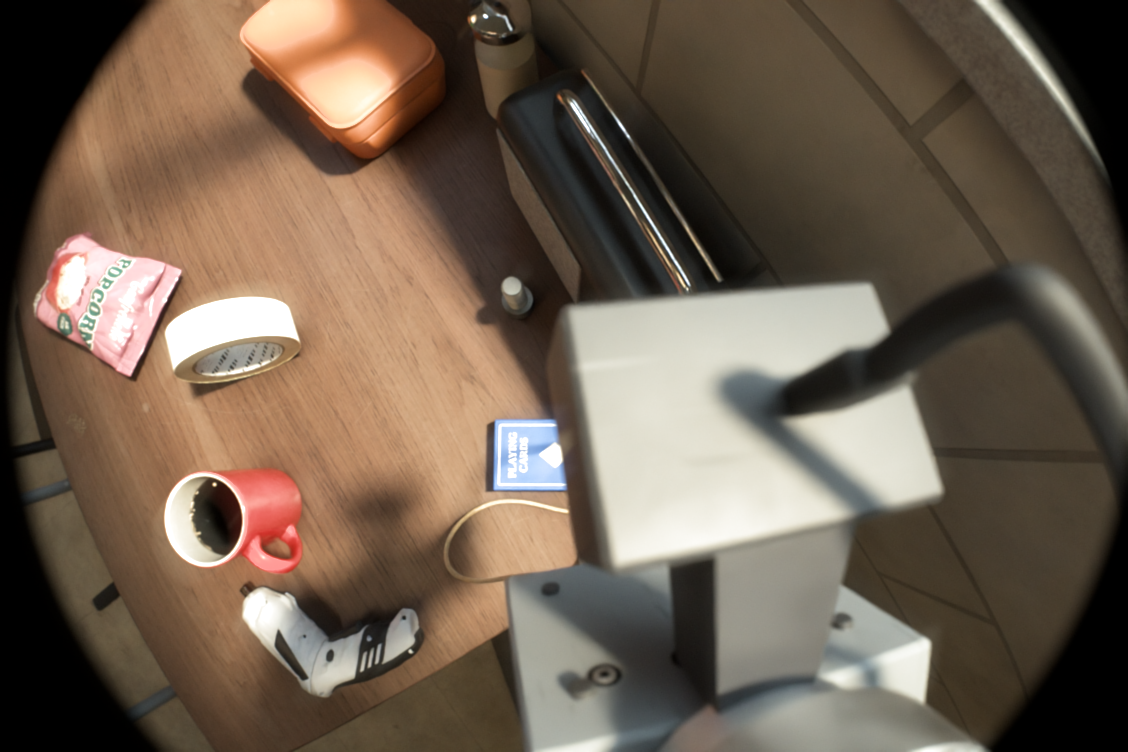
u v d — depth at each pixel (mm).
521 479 451
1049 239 193
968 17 145
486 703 1138
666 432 80
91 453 468
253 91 520
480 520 465
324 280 493
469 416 477
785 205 361
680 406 82
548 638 130
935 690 617
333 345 485
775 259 417
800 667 92
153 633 446
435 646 450
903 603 571
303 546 460
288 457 471
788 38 262
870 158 265
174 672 441
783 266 412
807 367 88
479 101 518
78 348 482
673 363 85
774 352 88
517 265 496
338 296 491
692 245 341
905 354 62
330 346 484
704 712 92
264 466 469
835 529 83
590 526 81
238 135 513
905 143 238
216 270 493
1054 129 141
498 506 467
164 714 1113
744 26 286
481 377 482
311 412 476
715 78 342
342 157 510
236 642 447
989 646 423
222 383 479
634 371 83
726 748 75
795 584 85
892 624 115
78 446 469
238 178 506
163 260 495
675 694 103
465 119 516
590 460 78
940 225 248
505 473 451
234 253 496
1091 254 153
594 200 342
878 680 103
